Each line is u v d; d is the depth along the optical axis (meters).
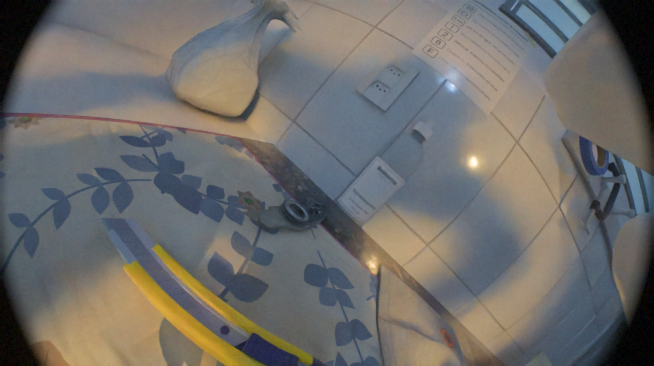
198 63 0.215
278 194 0.254
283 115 0.416
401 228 0.362
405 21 0.297
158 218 0.100
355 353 0.120
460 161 0.309
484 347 0.289
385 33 0.319
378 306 0.188
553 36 0.181
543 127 0.227
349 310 0.162
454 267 0.330
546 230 0.244
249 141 0.334
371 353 0.128
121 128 0.116
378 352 0.133
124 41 0.254
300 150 0.412
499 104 0.262
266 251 0.157
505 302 0.287
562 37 0.162
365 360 0.118
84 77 0.101
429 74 0.304
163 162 0.138
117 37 0.227
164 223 0.102
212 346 0.057
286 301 0.127
